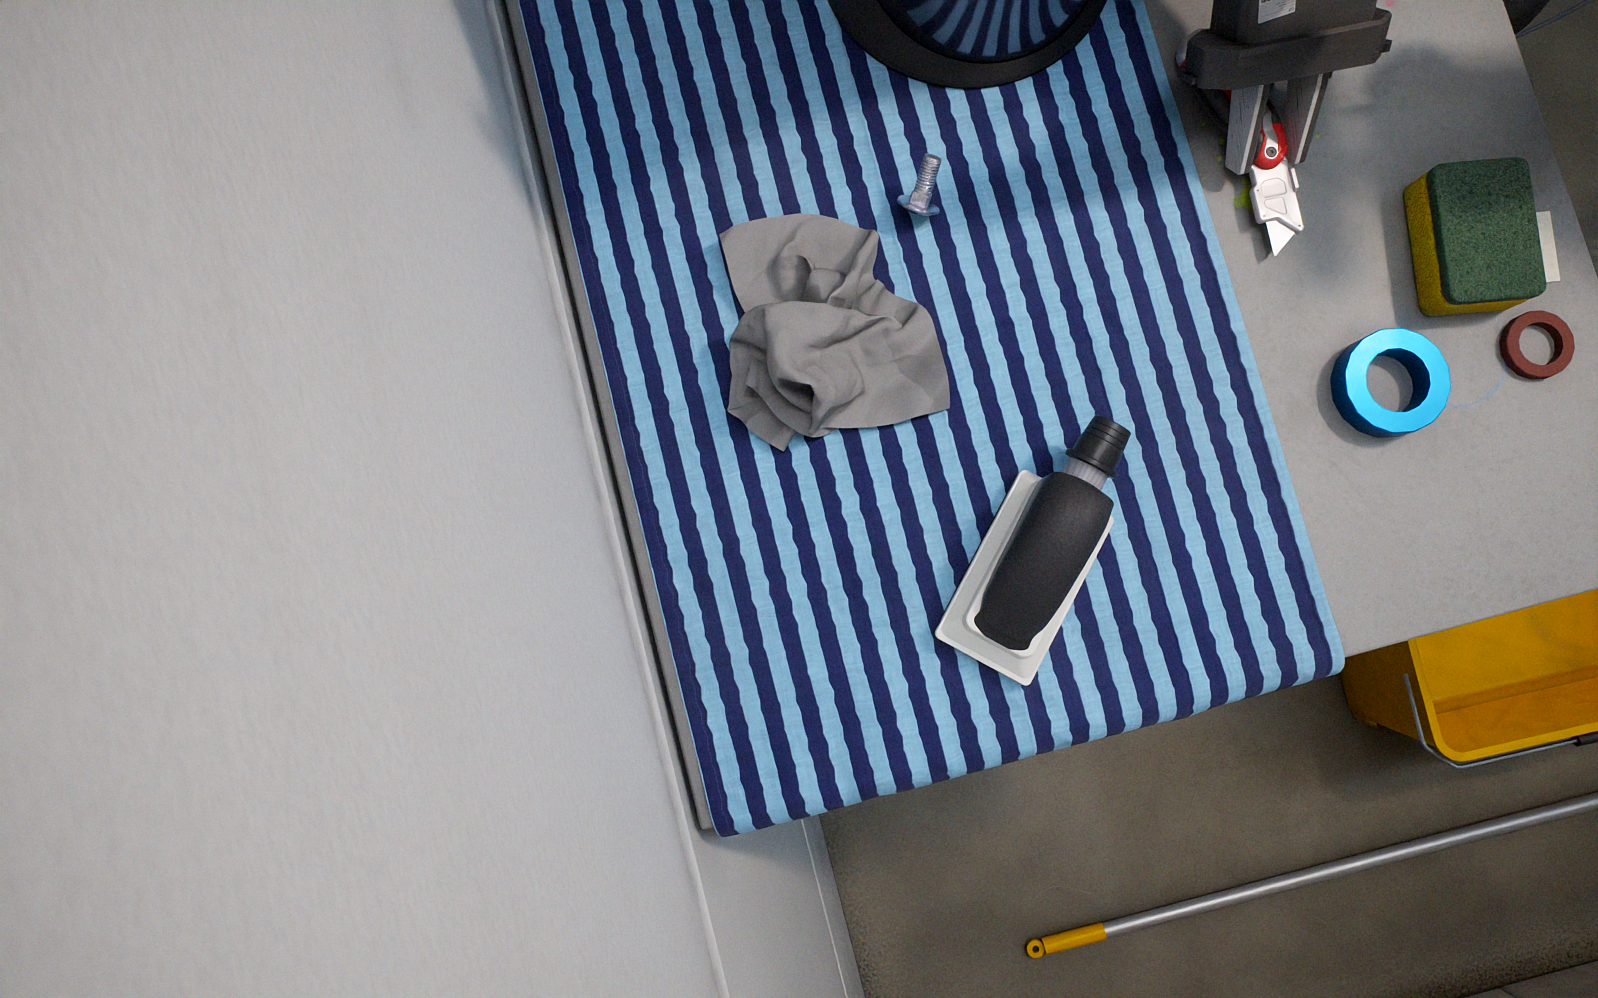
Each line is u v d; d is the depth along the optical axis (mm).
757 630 569
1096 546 556
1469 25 599
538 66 604
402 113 374
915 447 578
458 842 265
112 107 197
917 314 573
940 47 578
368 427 276
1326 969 1359
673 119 599
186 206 214
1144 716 563
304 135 283
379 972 212
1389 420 558
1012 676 552
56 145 178
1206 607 567
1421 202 570
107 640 159
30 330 160
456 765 276
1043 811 1386
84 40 194
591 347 588
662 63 603
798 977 803
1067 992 1362
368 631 246
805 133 597
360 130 327
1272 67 514
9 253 160
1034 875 1378
